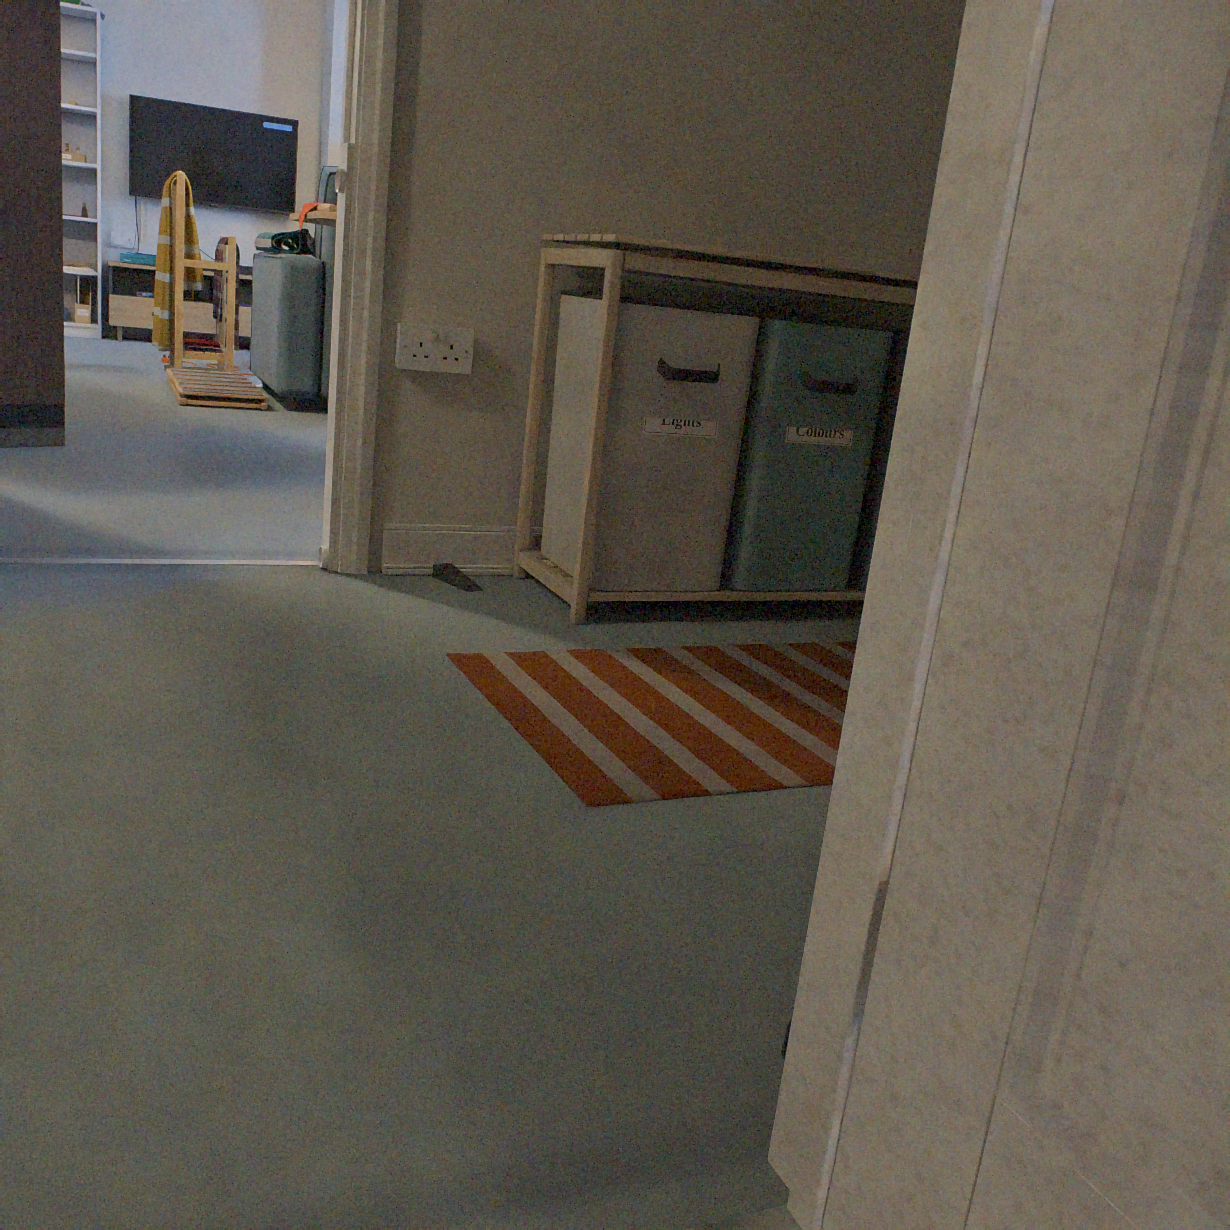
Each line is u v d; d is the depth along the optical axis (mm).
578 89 2252
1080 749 518
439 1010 983
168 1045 902
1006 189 604
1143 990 502
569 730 1633
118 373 5314
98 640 1786
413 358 2242
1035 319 538
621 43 2258
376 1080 890
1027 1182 548
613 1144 851
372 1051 922
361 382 2237
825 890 780
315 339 4590
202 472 3206
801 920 1196
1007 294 554
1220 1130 467
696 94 2345
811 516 2296
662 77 2309
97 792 1299
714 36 2326
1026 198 542
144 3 6819
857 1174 671
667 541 2187
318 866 1195
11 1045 881
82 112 6750
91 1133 804
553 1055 942
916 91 2534
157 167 6978
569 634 2092
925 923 614
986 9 631
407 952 1062
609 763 1536
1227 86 446
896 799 696
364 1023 955
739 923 1177
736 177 2430
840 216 2550
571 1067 930
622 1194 804
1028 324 542
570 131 2269
